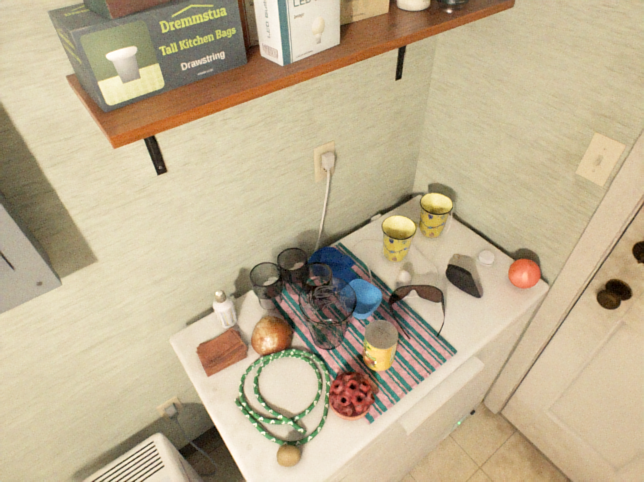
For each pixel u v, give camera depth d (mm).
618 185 930
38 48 635
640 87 828
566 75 932
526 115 1054
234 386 982
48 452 1159
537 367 1444
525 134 1080
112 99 584
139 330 1106
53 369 1004
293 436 901
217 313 1057
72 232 837
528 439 1685
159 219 947
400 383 974
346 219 1399
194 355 1039
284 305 1133
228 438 902
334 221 1364
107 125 564
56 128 713
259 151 1011
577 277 1124
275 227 1204
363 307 1117
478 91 1136
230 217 1076
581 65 898
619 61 837
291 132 1038
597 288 1115
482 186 1276
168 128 586
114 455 1358
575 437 1454
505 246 1309
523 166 1128
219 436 1717
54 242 826
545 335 1315
